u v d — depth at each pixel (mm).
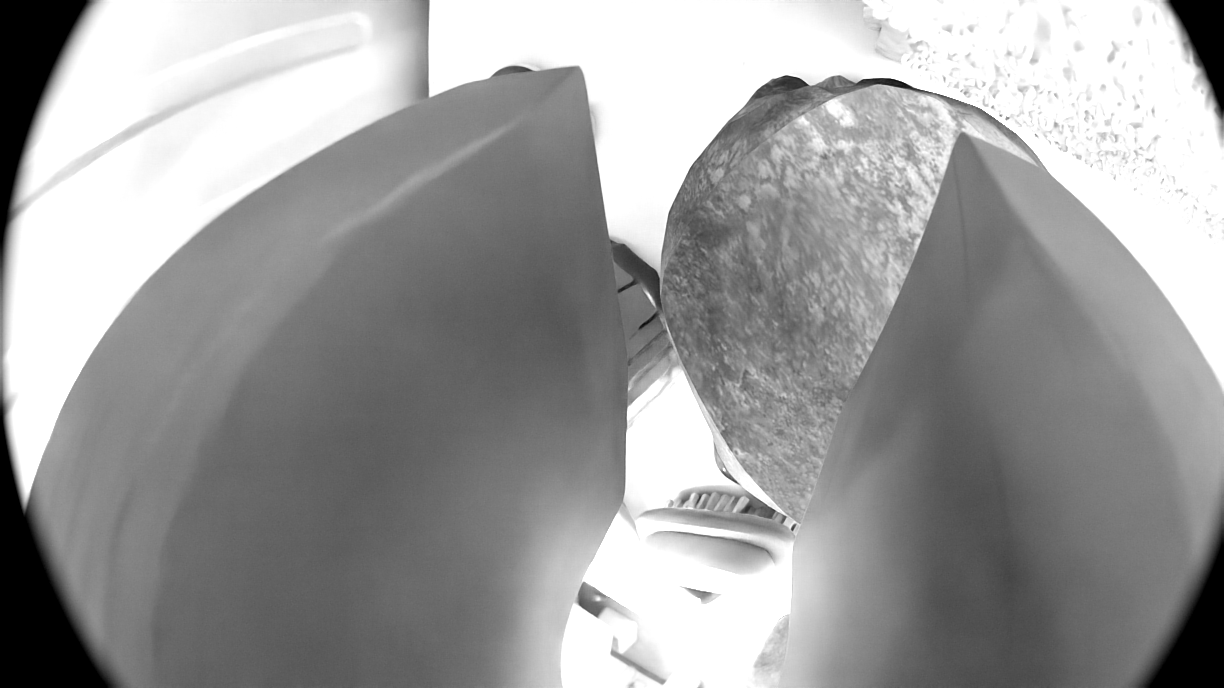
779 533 181
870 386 60
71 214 72
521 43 169
